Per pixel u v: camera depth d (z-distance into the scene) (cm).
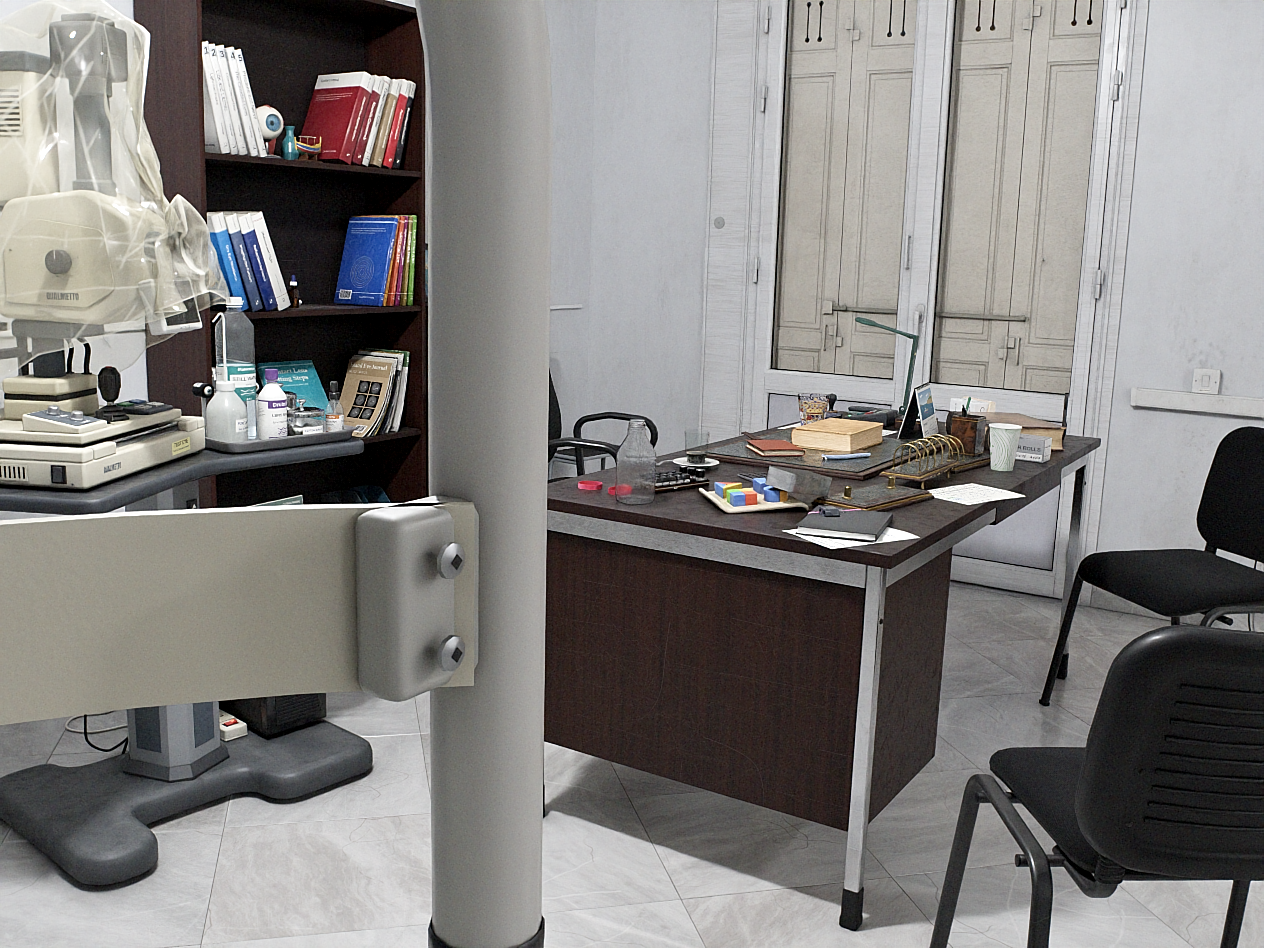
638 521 235.7
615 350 542.1
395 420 411.1
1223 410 405.4
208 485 345.0
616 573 244.2
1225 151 396.6
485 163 14.6
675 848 255.3
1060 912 233.0
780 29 474.6
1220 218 400.5
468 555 15.1
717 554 229.9
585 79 521.9
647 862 249.1
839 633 218.7
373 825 261.5
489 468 15.3
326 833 257.1
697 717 238.5
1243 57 389.4
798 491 239.4
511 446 15.3
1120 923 229.3
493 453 15.3
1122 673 147.4
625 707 247.9
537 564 16.0
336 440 275.2
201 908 226.0
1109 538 436.0
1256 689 144.1
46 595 13.7
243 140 340.3
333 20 394.3
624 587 243.6
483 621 15.7
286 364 390.8
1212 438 412.0
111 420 229.1
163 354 347.8
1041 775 184.5
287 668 14.9
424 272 408.5
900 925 227.6
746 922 227.5
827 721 222.7
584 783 285.4
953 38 440.3
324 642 15.0
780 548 219.5
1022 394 444.0
